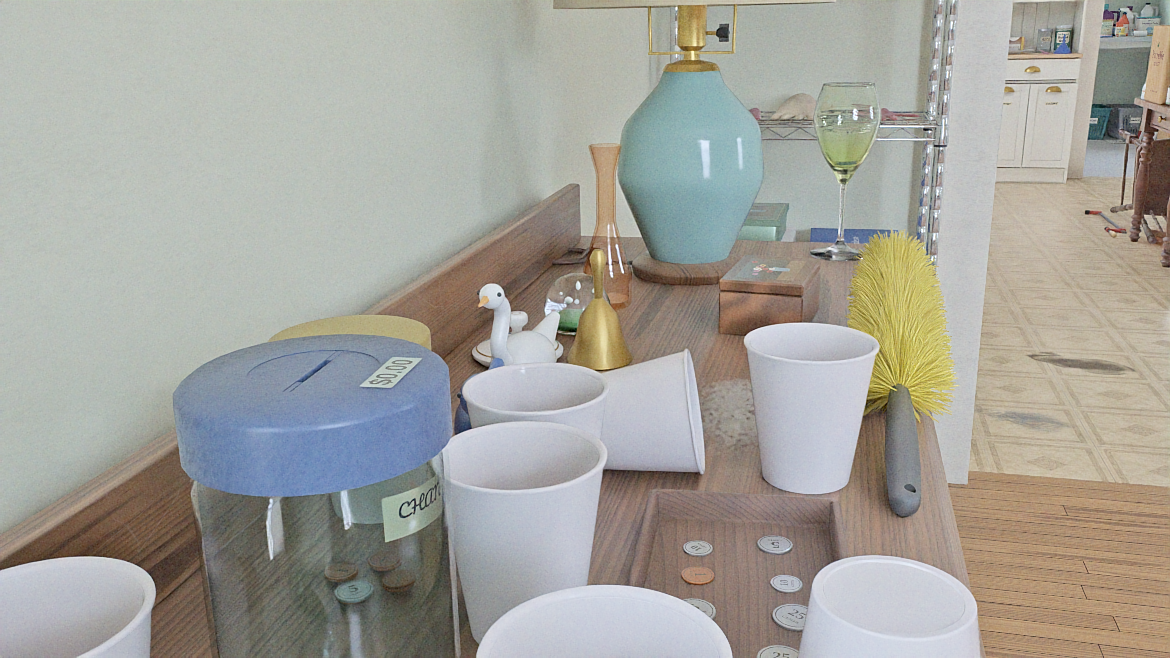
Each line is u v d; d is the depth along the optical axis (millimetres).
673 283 1263
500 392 665
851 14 2532
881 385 829
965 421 2725
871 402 843
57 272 580
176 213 680
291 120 815
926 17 2496
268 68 780
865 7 2521
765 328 740
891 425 751
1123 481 2779
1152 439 3043
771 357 678
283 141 805
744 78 2632
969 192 2564
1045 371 3621
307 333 568
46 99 567
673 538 643
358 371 419
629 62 2092
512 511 497
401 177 1025
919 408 821
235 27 736
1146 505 2645
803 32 2569
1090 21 7338
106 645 378
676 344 1035
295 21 815
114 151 620
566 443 568
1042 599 2234
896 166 2606
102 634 441
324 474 377
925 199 2550
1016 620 2159
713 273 1259
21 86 549
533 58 1442
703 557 620
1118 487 2745
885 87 2560
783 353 748
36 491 573
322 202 870
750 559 617
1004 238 5713
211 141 714
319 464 376
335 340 458
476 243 1109
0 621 430
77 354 598
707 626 382
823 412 681
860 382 683
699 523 662
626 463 723
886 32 2525
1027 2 7400
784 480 710
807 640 403
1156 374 3574
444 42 1119
